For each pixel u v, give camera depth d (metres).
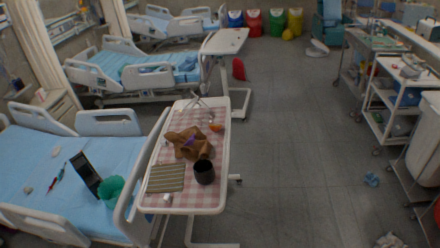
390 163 1.929
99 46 3.751
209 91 3.552
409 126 2.061
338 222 1.681
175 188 1.015
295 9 5.043
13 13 1.941
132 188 1.076
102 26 3.511
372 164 2.086
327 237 1.599
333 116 2.752
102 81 2.722
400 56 2.154
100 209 1.274
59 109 2.379
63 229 1.060
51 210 1.277
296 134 2.568
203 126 1.366
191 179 1.055
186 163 1.140
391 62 1.988
